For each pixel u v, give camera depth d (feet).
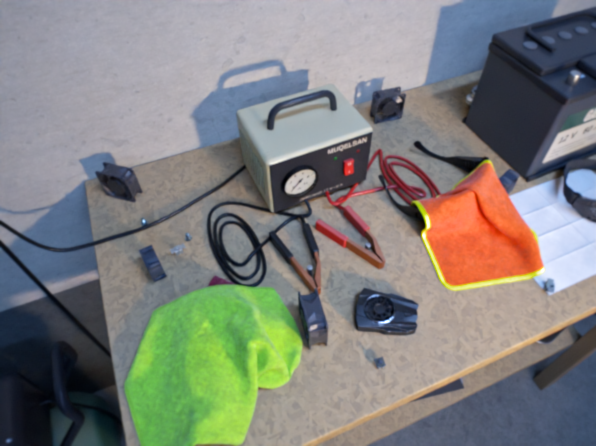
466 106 2.968
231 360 1.802
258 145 2.151
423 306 2.042
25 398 2.951
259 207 2.413
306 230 2.253
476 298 2.062
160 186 2.554
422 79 3.097
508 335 1.944
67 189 2.605
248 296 2.038
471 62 3.163
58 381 2.656
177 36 2.201
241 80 2.534
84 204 2.736
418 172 2.558
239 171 2.593
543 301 2.045
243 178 2.581
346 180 2.416
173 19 2.132
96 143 2.460
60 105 2.220
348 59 2.721
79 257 3.050
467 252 2.217
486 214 2.205
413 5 2.614
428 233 2.274
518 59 2.268
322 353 1.911
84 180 2.607
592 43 2.291
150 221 2.391
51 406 3.416
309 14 2.396
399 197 2.466
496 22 2.972
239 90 2.578
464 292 2.084
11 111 2.142
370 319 1.938
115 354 1.924
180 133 2.635
